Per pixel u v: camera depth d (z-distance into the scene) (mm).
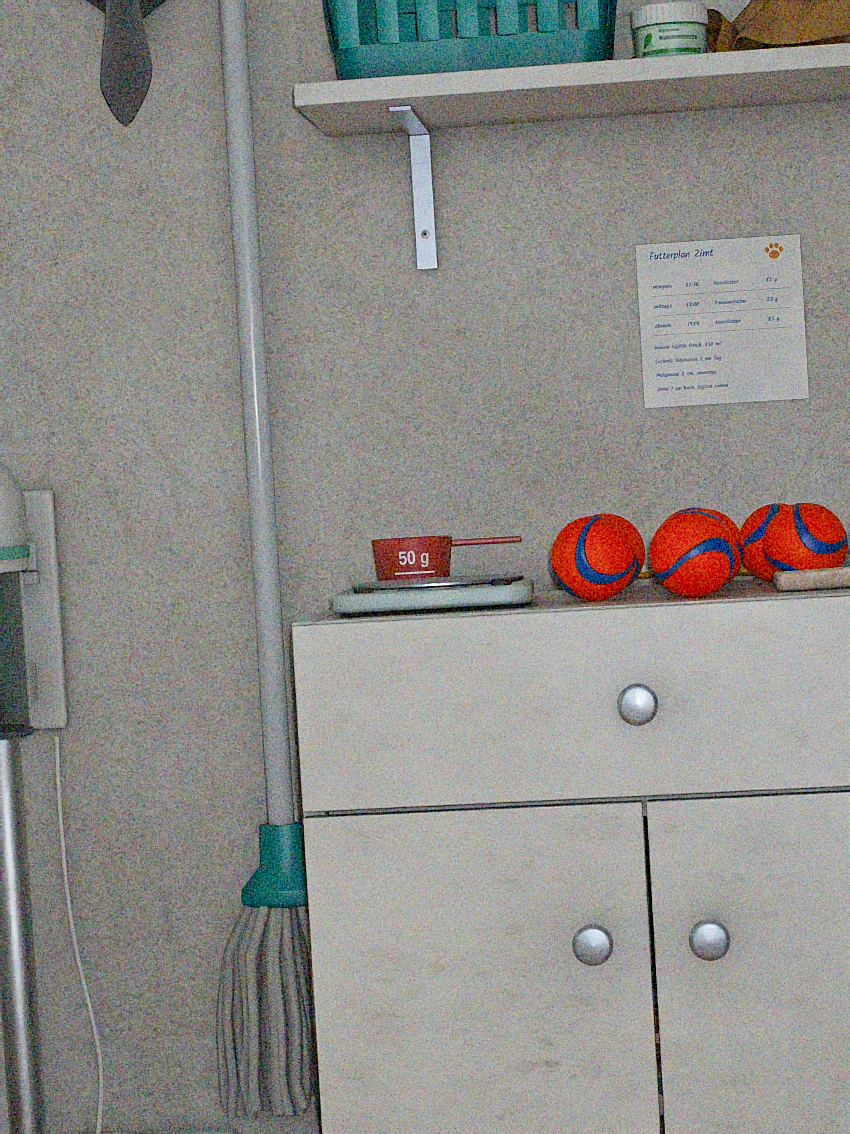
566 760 1971
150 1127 2415
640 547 2186
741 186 2338
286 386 2382
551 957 1976
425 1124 1989
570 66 2150
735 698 1958
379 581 2190
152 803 2406
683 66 2141
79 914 2416
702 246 2342
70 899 2416
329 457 2381
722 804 1960
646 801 1995
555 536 2363
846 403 2335
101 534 2403
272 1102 2347
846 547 2114
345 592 2095
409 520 2375
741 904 1961
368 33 2332
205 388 2390
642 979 1970
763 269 2337
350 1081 1994
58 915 2418
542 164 2354
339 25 2189
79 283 2398
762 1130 1965
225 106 2331
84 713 2410
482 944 1981
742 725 1958
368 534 2379
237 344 2386
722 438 2346
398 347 2372
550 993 1977
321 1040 1995
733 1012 1964
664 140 2343
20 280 2403
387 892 1986
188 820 2403
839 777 1952
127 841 2409
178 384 2392
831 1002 1957
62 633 2403
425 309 2368
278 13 2373
